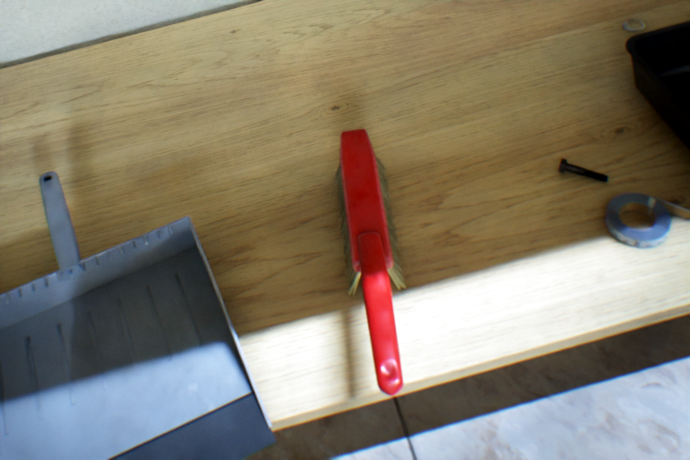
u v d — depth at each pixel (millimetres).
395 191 842
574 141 851
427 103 930
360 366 705
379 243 720
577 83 913
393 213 822
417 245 788
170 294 790
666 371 838
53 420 712
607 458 785
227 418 684
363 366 704
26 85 1084
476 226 793
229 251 821
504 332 705
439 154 870
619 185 800
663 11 978
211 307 771
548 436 810
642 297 708
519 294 730
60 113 1028
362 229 739
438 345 707
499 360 693
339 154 894
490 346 698
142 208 884
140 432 689
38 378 746
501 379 861
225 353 732
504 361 695
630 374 842
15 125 1026
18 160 976
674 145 825
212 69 1042
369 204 760
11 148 994
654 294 708
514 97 914
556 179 819
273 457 841
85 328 778
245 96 992
